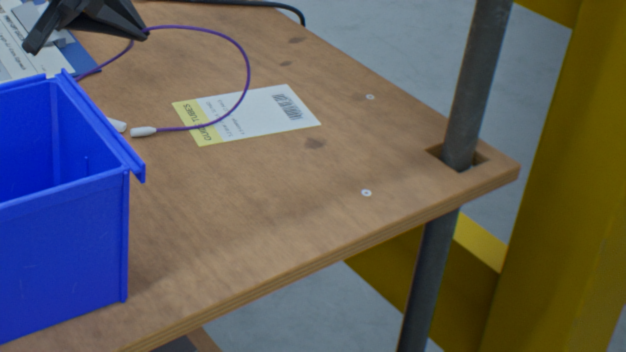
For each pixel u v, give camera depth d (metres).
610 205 0.932
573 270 0.993
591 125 0.926
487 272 1.130
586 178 0.948
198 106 0.898
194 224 0.748
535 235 1.025
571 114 0.943
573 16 0.935
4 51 0.982
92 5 0.818
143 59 0.978
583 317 1.013
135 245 0.725
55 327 0.651
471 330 1.193
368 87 0.933
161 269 0.703
